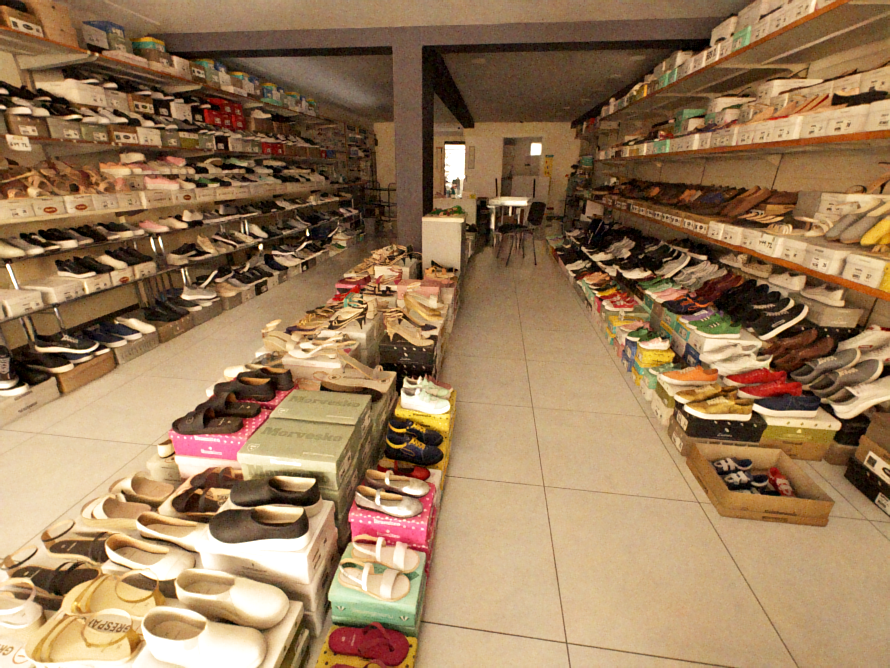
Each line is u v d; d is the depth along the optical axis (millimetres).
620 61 4755
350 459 1288
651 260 3761
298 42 3837
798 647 1109
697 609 1202
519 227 5613
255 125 5281
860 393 1700
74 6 3300
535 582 1275
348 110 9094
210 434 1434
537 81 5881
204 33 3915
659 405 2102
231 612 931
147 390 2334
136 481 1459
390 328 2174
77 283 2619
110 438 1920
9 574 1146
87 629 945
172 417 2087
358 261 5632
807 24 2134
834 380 1813
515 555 1363
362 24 3643
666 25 3423
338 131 8789
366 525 1185
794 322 2213
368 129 11032
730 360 2125
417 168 4111
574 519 1507
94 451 1832
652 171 5687
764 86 2873
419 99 3878
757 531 1467
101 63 3164
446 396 1736
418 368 2218
